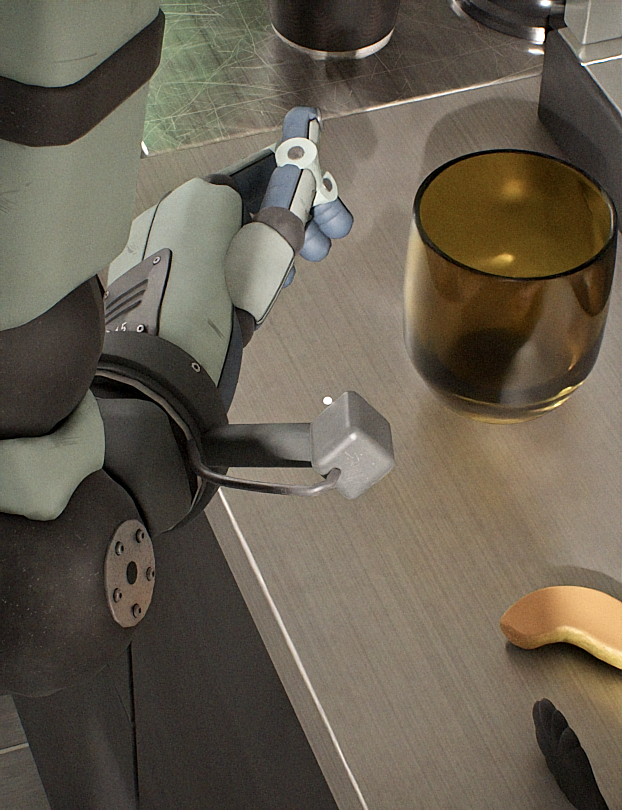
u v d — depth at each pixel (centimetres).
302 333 90.0
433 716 76.5
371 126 99.8
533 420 86.8
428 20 105.7
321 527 82.6
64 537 59.1
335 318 90.7
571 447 85.8
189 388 65.7
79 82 52.3
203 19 105.3
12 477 58.2
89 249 56.8
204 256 70.2
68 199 54.3
